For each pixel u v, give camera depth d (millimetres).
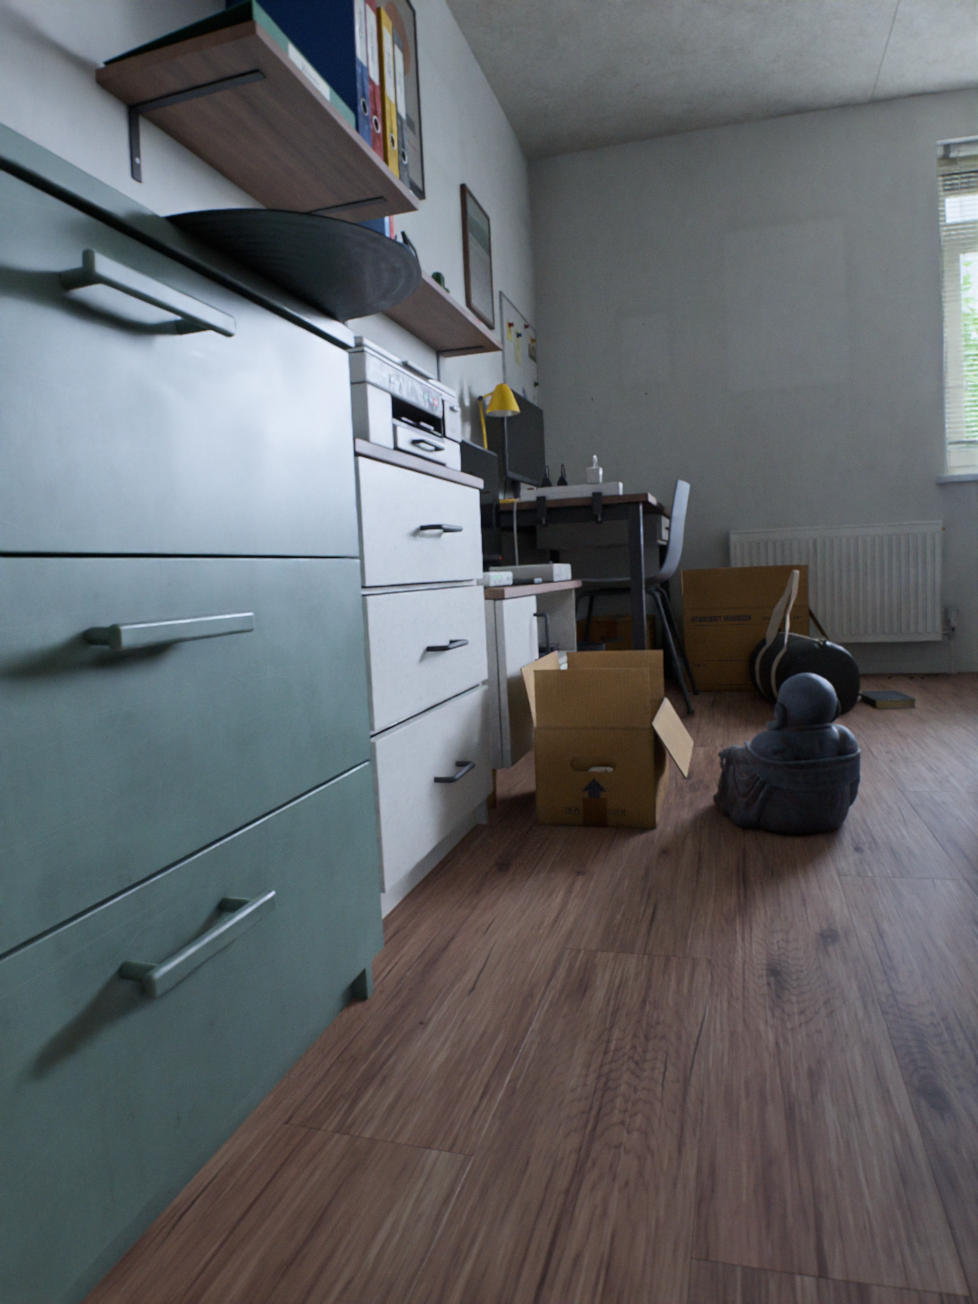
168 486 625
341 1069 843
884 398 3421
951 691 2968
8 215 480
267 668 755
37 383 503
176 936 620
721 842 1489
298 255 707
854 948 1048
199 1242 613
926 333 3349
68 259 527
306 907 812
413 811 1247
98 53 1124
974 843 1400
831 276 3432
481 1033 901
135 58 1097
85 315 542
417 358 2328
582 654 1933
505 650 1697
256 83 1154
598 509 2554
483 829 1640
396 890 1276
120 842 566
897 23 2790
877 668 3527
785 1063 812
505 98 3222
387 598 1171
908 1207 611
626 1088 789
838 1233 592
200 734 657
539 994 981
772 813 1497
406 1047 880
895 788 1767
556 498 2605
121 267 520
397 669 1200
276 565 774
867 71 3090
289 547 798
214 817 672
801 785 1466
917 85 3187
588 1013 932
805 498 3552
